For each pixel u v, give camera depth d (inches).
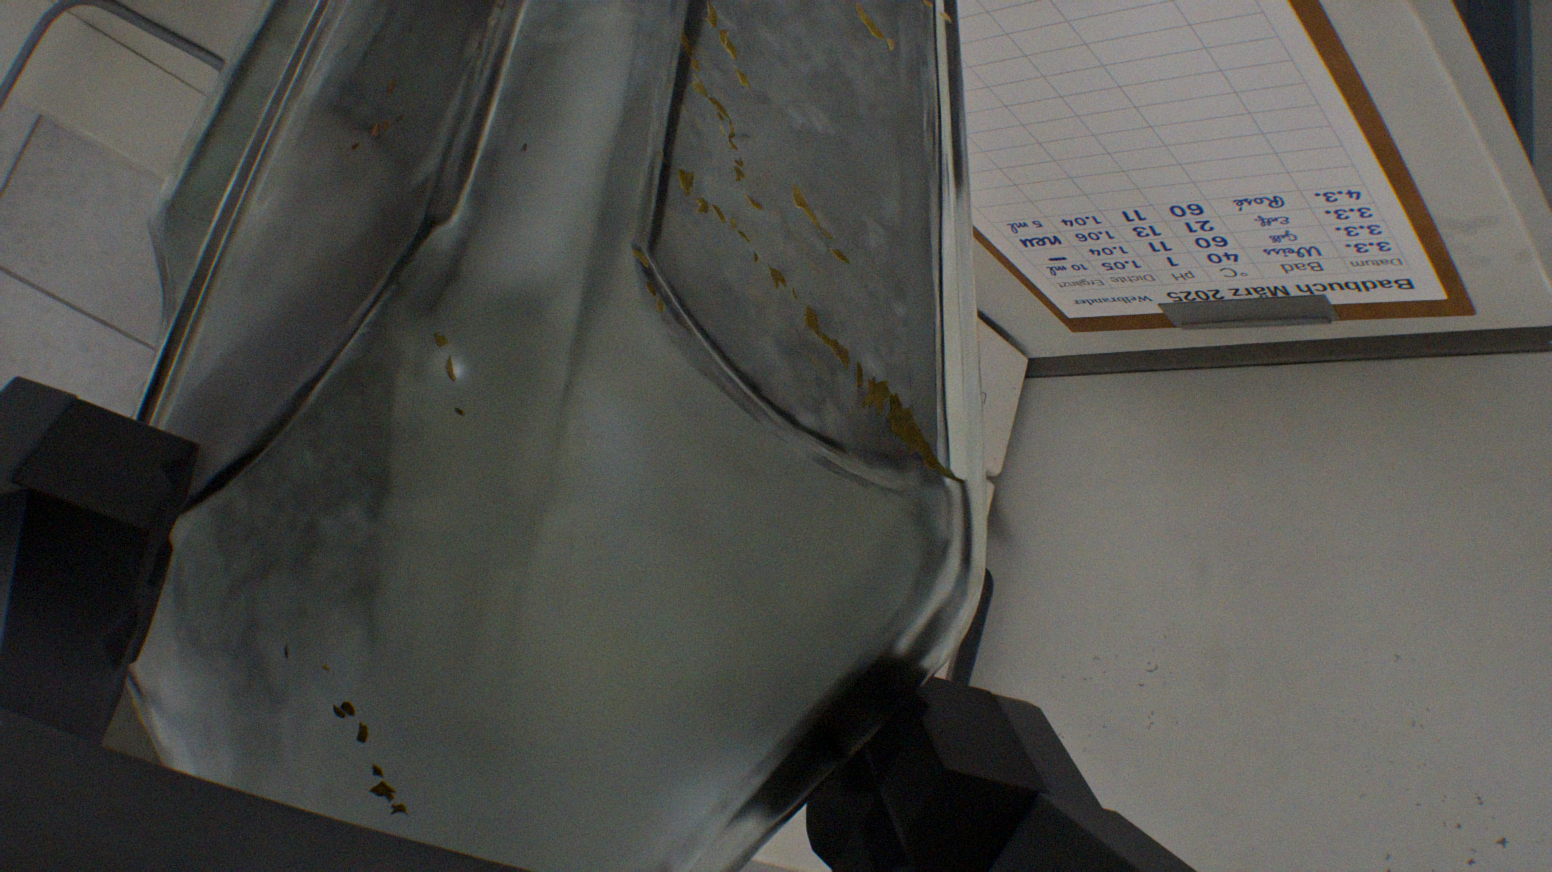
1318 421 25.09
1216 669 24.41
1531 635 20.27
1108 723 25.55
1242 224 21.54
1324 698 22.59
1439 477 22.75
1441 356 23.75
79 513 2.87
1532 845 18.68
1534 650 20.12
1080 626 27.02
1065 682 26.68
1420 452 23.24
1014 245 24.77
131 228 28.17
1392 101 17.41
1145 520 27.02
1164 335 26.80
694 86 3.76
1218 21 16.91
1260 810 22.51
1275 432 25.70
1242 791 22.93
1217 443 26.57
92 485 2.97
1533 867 18.50
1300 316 23.76
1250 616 24.38
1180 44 17.65
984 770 3.73
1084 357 30.05
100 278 27.64
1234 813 22.84
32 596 2.92
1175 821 23.60
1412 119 17.61
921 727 3.85
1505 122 18.58
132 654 3.47
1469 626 21.18
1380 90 17.28
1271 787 22.56
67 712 3.05
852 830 4.12
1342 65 16.92
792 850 23.28
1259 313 24.17
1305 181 19.74
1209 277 23.60
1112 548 27.30
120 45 27.27
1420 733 21.01
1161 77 18.50
